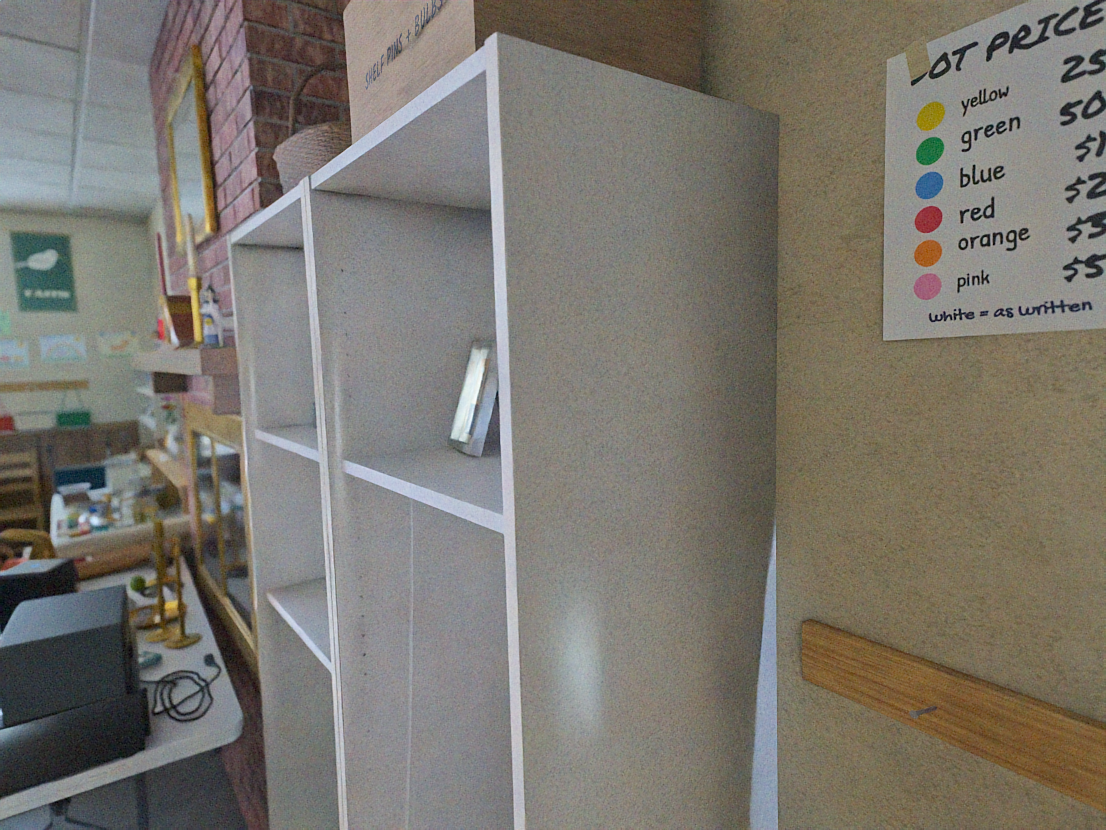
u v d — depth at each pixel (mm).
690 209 704
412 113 701
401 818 1138
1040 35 579
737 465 777
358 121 947
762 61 795
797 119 764
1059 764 597
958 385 650
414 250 1086
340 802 1106
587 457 642
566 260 613
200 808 2432
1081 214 564
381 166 874
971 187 627
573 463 633
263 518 1519
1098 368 564
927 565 688
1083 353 571
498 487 785
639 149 656
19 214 5330
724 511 768
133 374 5822
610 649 676
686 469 726
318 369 1022
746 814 827
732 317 755
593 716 668
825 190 743
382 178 934
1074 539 588
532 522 609
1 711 1349
